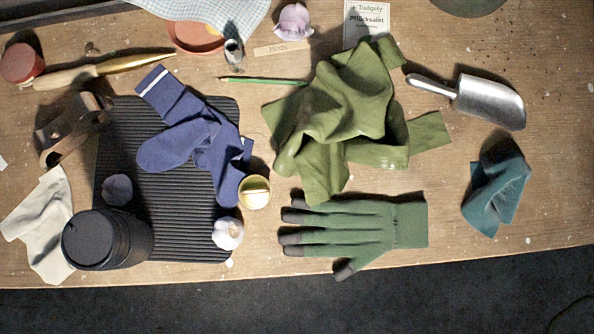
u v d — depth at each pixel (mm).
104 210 554
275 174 696
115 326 1478
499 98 708
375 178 694
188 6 703
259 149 704
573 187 687
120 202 655
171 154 692
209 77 726
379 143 599
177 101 713
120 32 744
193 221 681
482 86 704
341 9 746
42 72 724
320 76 649
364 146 598
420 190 690
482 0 665
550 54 730
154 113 713
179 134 693
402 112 657
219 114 702
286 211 686
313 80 693
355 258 653
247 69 728
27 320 1481
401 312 1479
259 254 675
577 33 737
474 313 1474
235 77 726
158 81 723
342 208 663
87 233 519
